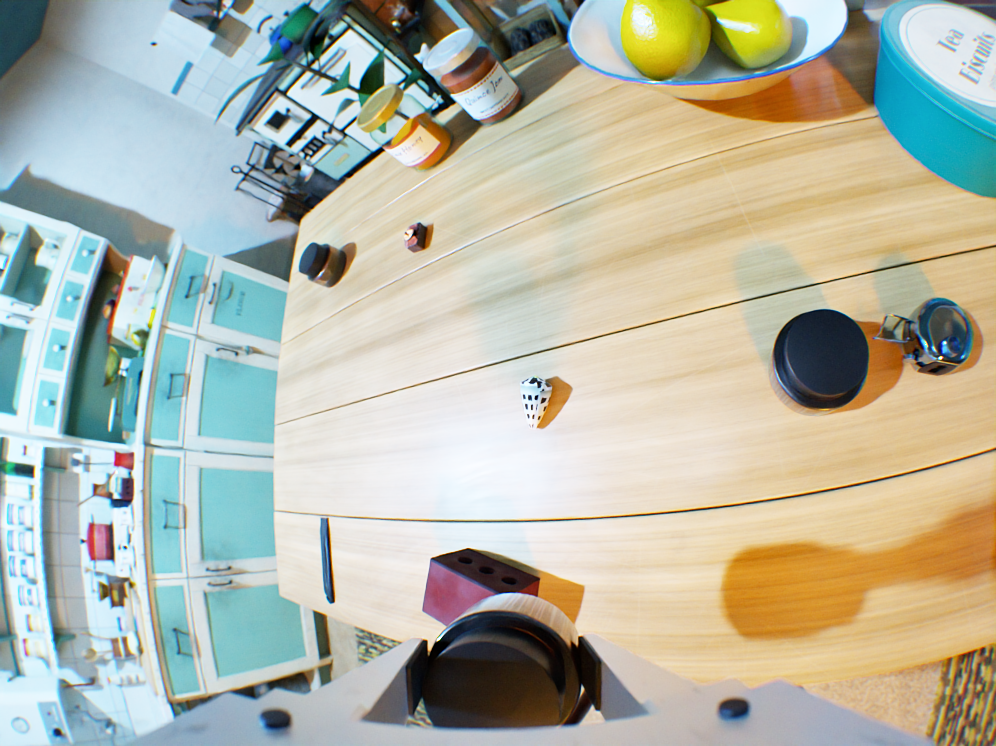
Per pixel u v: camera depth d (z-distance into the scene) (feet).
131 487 3.336
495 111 1.261
